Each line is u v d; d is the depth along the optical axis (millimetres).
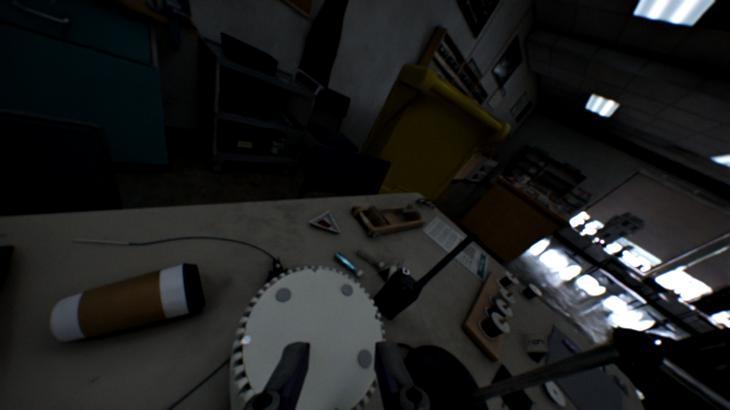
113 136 1019
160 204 1127
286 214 487
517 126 6960
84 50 808
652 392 1104
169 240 320
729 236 4769
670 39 2360
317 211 551
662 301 5212
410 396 76
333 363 144
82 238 272
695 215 5062
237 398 124
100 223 295
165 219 343
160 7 885
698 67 2483
